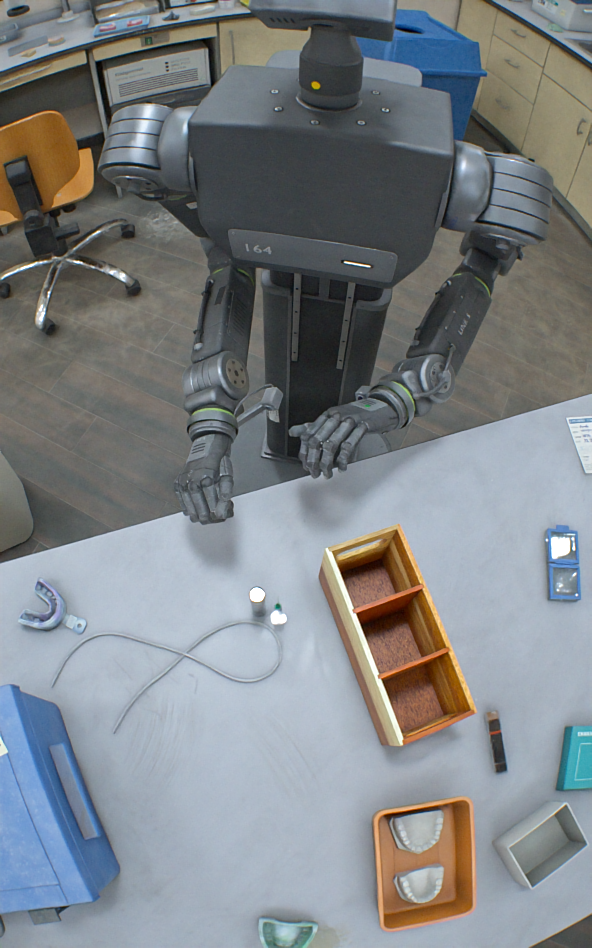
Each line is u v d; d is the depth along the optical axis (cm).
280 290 97.6
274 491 85.2
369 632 75.7
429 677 72.9
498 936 56.0
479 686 72.8
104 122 199.7
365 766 68.8
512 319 207.8
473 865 56.8
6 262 224.1
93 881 50.4
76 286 215.5
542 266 221.6
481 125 274.2
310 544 81.7
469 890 56.1
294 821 65.7
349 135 48.8
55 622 74.8
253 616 77.5
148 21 158.9
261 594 69.6
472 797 66.2
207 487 67.8
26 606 77.7
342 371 115.2
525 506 83.9
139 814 65.8
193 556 81.1
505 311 209.5
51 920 46.6
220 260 84.9
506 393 193.2
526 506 83.9
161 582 79.5
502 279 217.0
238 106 51.4
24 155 137.6
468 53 171.2
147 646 75.7
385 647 74.9
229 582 79.5
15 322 208.6
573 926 116.0
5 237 231.8
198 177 57.0
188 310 208.6
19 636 75.8
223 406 74.2
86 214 235.3
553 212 239.6
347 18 34.7
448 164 48.9
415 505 84.1
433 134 49.4
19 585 79.0
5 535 160.3
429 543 81.6
